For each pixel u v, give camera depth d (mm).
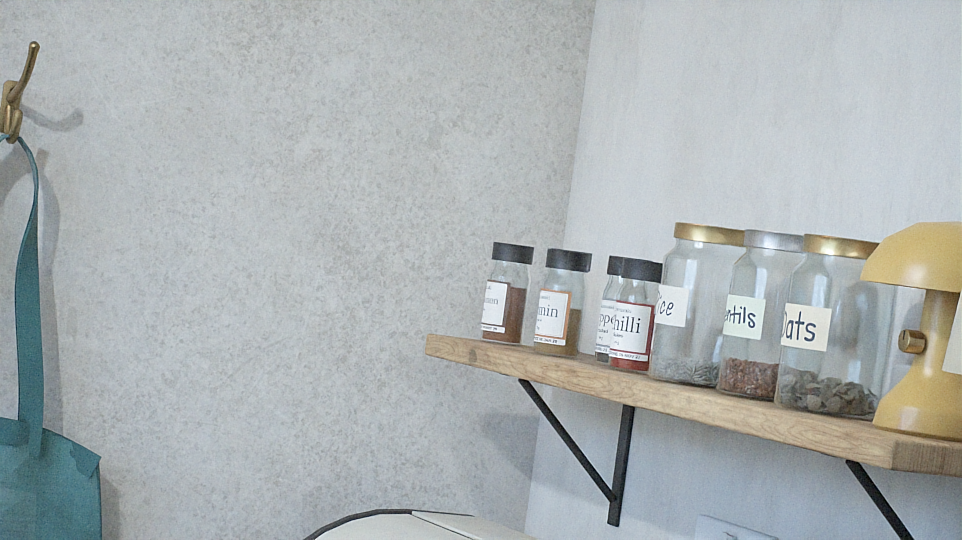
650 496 2536
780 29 2409
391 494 2746
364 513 2669
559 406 2760
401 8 2724
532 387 2556
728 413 2041
